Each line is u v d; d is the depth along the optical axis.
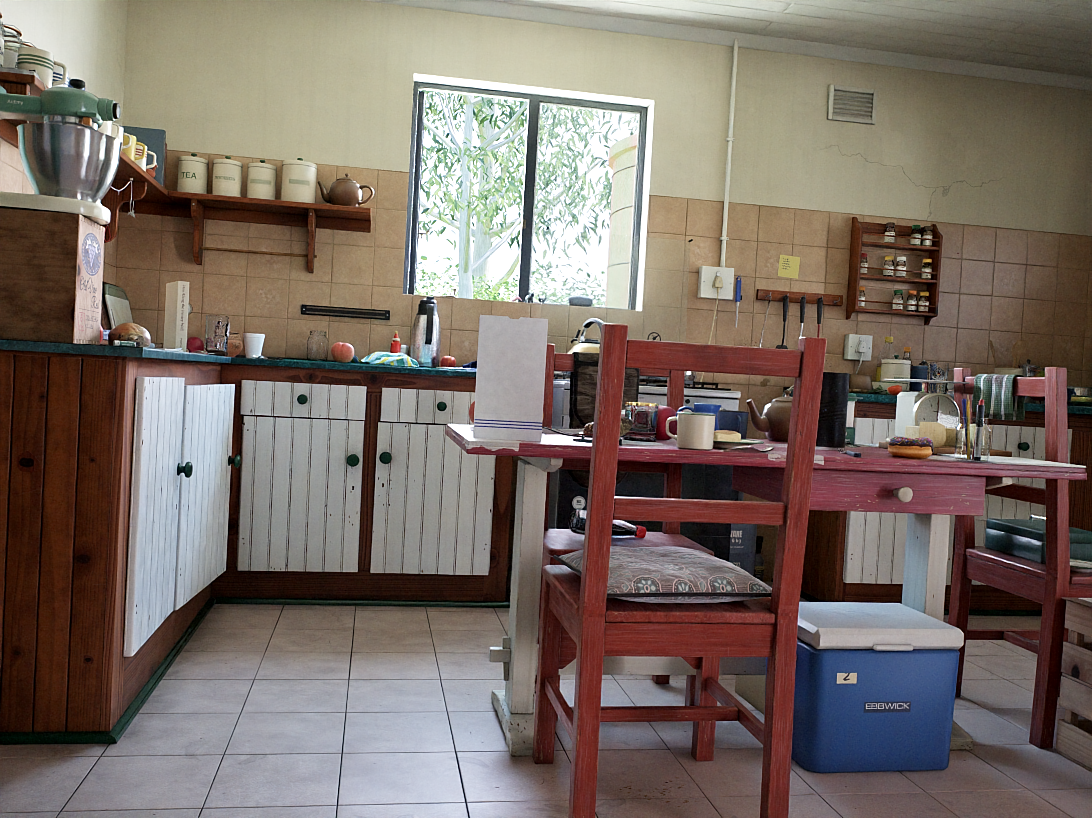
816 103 4.322
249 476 3.386
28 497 2.076
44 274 2.091
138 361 2.207
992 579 2.646
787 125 4.302
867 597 3.825
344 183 3.802
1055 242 4.555
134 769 1.979
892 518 3.808
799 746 2.194
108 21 3.560
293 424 3.409
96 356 2.090
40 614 2.089
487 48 4.055
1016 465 2.205
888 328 4.420
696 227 4.241
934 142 4.430
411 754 2.139
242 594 3.417
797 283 4.334
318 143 3.948
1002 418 2.615
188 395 2.698
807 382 1.749
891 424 3.793
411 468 3.485
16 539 2.075
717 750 2.266
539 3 3.999
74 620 2.102
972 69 4.426
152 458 2.306
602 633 1.736
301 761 2.067
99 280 2.275
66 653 2.101
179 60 3.842
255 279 3.920
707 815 1.915
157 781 1.929
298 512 3.420
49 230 2.089
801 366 1.748
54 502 2.086
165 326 2.816
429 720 2.356
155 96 3.831
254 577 3.422
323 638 3.025
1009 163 4.502
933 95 4.421
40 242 2.087
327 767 2.043
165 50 3.831
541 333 2.076
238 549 3.390
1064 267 4.568
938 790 2.103
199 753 2.079
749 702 2.619
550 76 4.107
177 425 2.578
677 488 2.736
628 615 1.749
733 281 4.280
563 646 2.136
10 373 2.061
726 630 1.787
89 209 2.135
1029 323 4.546
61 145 2.084
